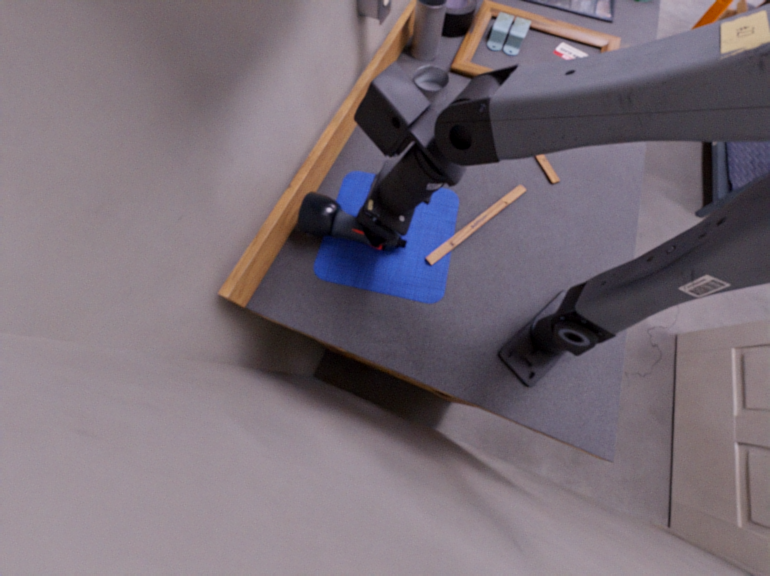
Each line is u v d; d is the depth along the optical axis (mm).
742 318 1461
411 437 639
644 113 160
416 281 507
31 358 197
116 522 96
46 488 98
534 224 560
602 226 565
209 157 341
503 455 1200
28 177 204
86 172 234
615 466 1203
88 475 112
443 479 364
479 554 191
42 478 101
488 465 738
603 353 477
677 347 1377
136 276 309
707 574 502
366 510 185
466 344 472
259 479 166
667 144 1867
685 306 1471
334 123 550
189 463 151
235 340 549
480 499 343
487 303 499
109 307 294
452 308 493
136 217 286
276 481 172
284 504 151
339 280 501
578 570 242
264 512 136
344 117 562
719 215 210
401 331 476
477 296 503
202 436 190
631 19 816
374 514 184
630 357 1367
